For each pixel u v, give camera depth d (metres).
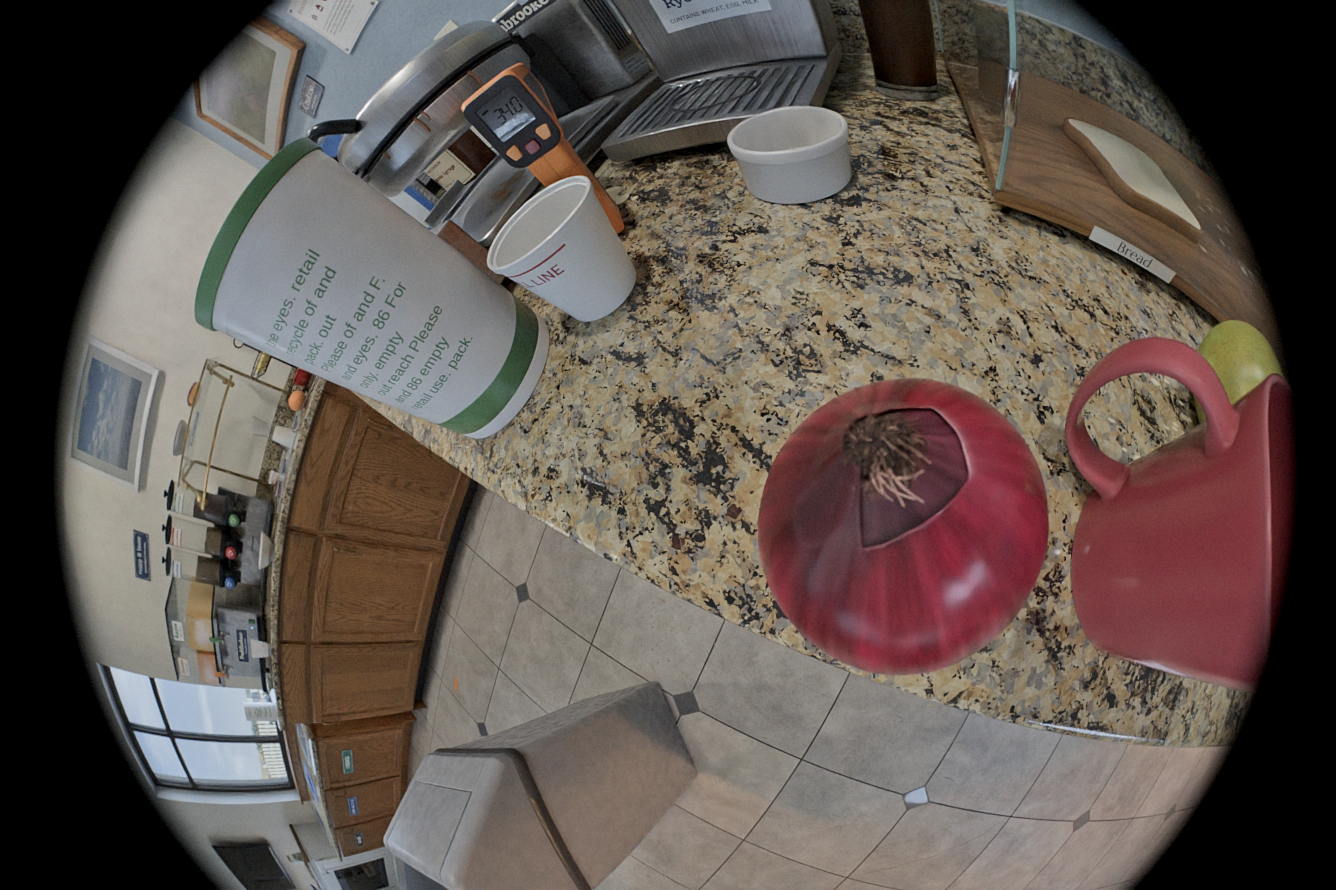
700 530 0.150
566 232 0.143
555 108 0.294
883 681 0.105
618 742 0.725
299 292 0.086
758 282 0.169
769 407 0.150
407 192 0.332
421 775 0.478
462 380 0.176
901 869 0.513
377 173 0.180
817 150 0.132
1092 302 0.087
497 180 0.324
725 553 0.143
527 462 0.204
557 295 0.180
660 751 0.822
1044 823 0.334
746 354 0.161
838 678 0.830
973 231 0.123
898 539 0.050
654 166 0.245
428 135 0.168
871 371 0.135
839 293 0.149
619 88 0.289
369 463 1.062
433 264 0.138
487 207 0.294
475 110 0.113
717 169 0.210
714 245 0.188
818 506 0.062
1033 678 0.077
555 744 0.581
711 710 0.945
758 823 0.767
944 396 0.058
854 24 0.157
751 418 0.152
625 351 0.193
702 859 0.777
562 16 0.172
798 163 0.142
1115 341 0.079
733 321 0.169
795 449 0.076
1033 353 0.103
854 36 0.175
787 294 0.160
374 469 1.086
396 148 0.164
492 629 1.381
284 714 0.722
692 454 0.160
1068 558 0.082
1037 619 0.083
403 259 0.121
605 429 0.184
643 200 0.233
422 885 1.219
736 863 0.732
